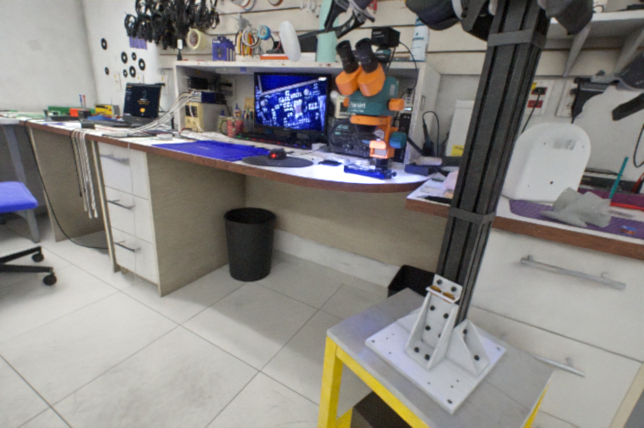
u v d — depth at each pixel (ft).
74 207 6.591
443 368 1.972
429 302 2.080
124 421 3.057
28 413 3.072
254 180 5.942
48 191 6.142
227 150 4.052
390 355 2.039
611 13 2.774
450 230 1.908
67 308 4.556
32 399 3.209
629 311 2.037
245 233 5.211
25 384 3.362
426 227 4.517
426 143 3.544
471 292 2.030
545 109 3.693
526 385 1.943
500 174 1.733
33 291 4.873
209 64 4.779
